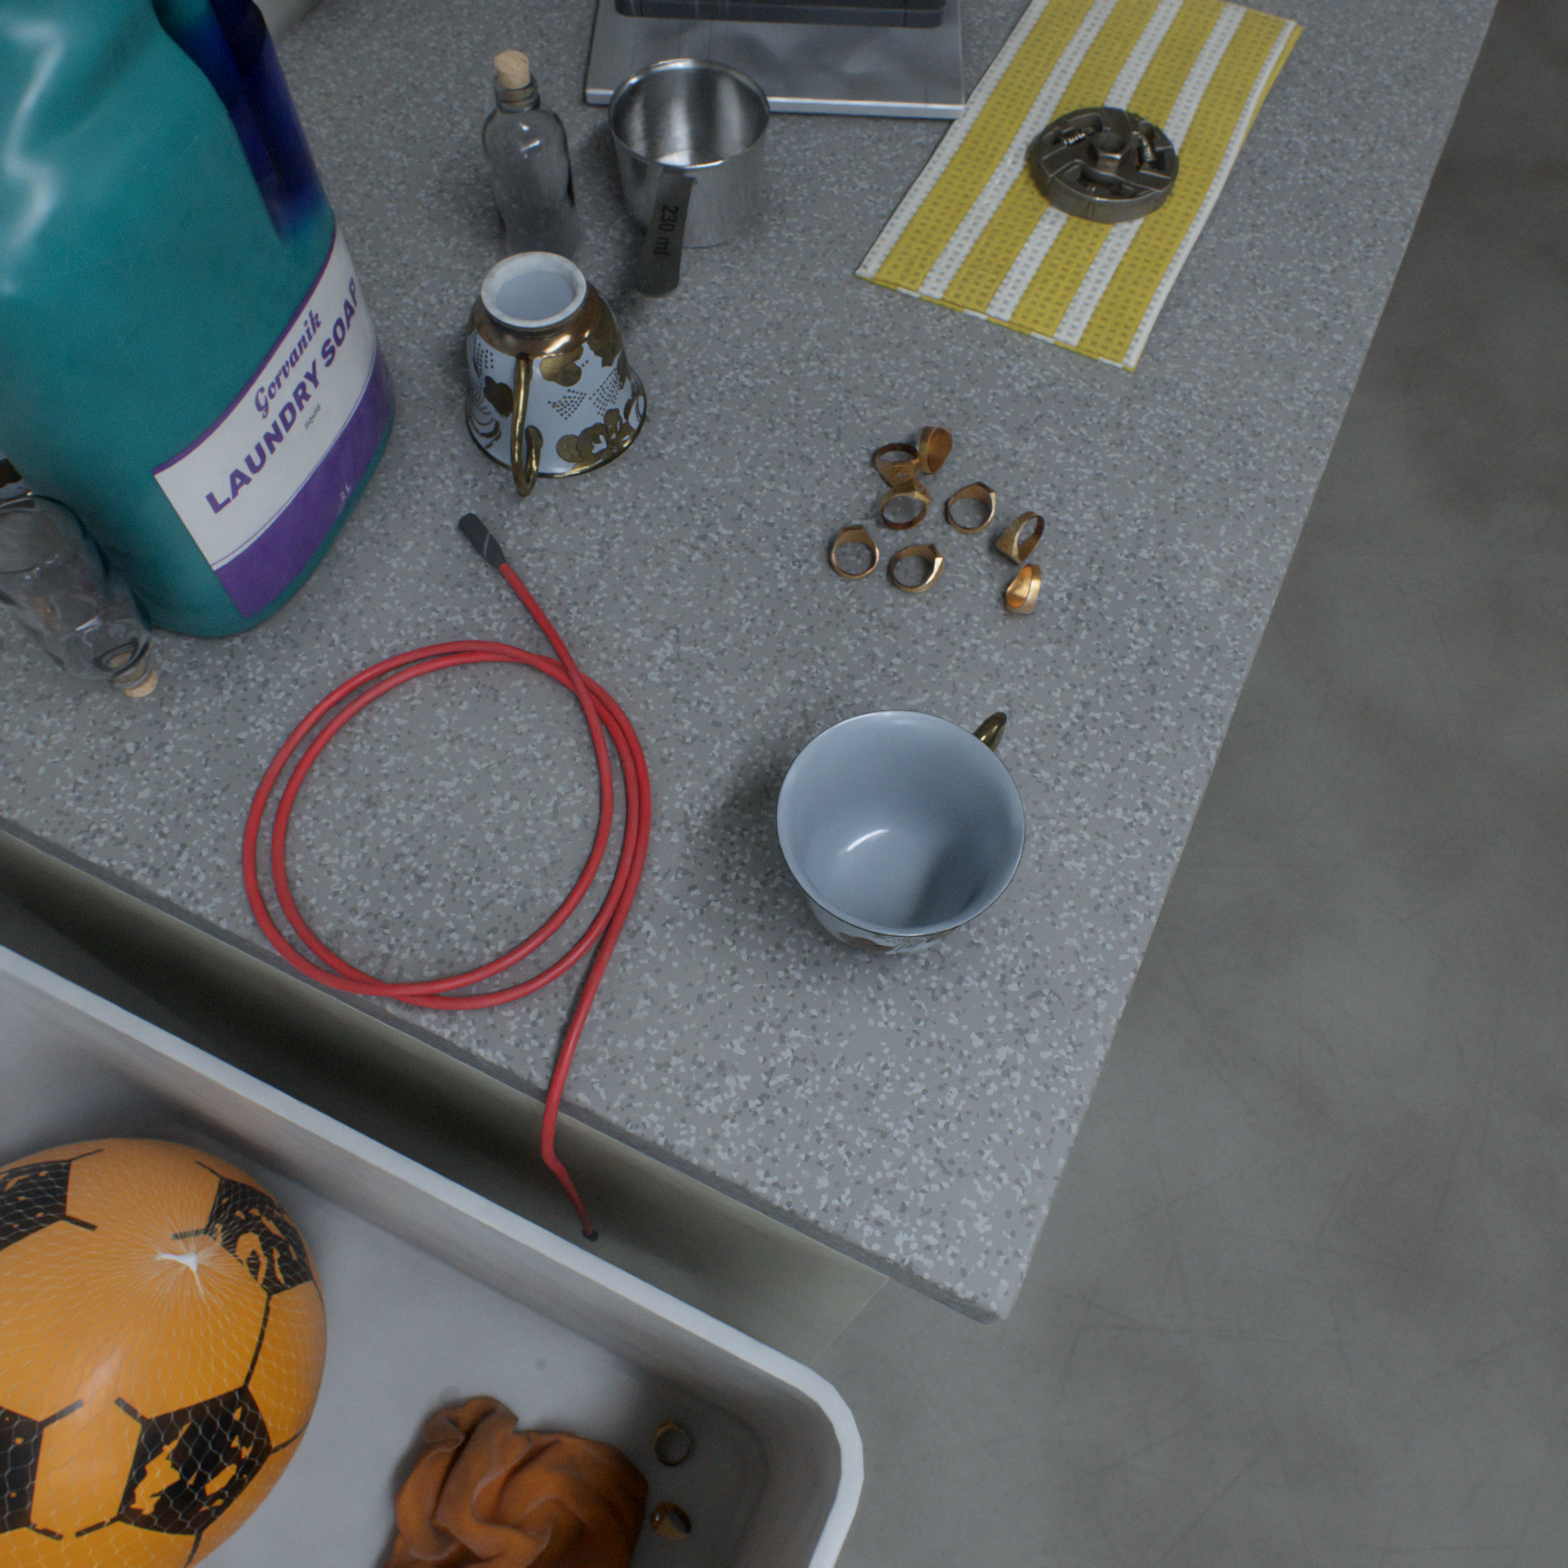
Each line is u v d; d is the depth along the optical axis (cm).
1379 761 158.1
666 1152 47.0
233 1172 67.9
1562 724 161.1
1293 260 67.4
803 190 68.8
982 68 73.7
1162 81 73.1
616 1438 74.4
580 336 55.5
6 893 80.6
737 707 54.7
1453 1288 131.2
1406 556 172.1
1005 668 55.8
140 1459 56.7
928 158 70.2
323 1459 73.5
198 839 51.4
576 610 56.6
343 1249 78.5
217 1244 62.1
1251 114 71.9
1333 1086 140.1
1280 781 156.6
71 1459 55.4
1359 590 169.4
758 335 64.1
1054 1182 46.3
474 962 49.4
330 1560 71.3
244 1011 75.1
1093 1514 121.5
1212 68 73.8
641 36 72.5
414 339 63.4
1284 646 165.3
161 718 53.7
